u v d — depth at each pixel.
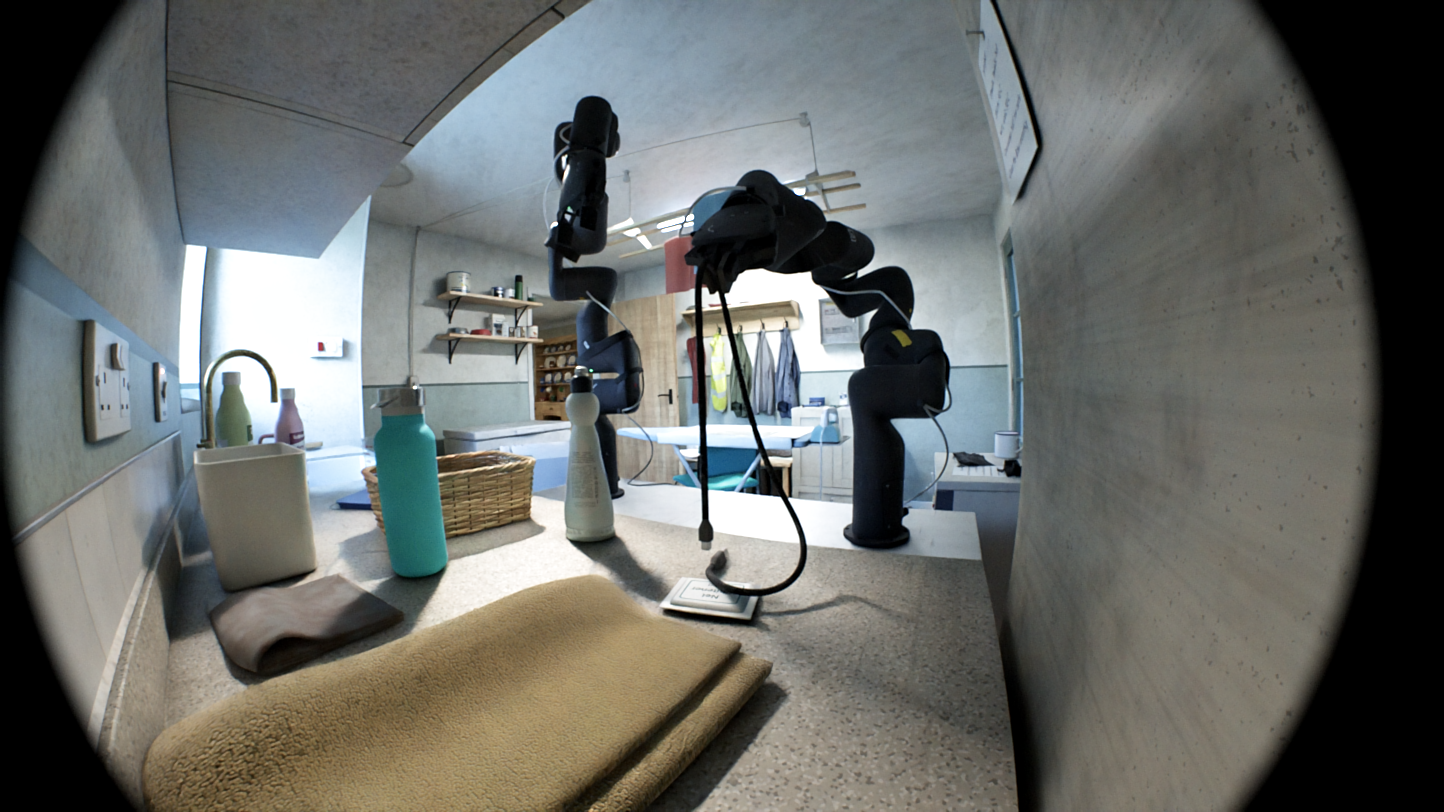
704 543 0.389
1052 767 0.129
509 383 3.540
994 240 2.740
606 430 1.078
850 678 0.248
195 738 0.094
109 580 0.120
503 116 1.625
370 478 0.486
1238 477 0.058
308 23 0.208
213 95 0.230
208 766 0.087
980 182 2.239
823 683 0.247
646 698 0.216
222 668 0.184
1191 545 0.075
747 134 1.941
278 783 0.103
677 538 0.558
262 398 1.224
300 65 0.249
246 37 0.190
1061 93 0.140
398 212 2.415
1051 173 0.185
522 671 0.235
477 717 0.191
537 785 0.146
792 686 0.248
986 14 0.204
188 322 0.930
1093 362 0.162
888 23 1.104
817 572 0.428
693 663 0.252
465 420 3.159
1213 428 0.070
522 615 0.272
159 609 0.181
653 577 0.438
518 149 1.931
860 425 0.699
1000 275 2.741
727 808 0.154
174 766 0.077
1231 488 0.060
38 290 0.070
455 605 0.354
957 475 1.011
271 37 0.203
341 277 1.501
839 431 1.681
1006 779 0.136
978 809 0.124
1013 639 0.272
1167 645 0.076
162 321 0.376
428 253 2.846
